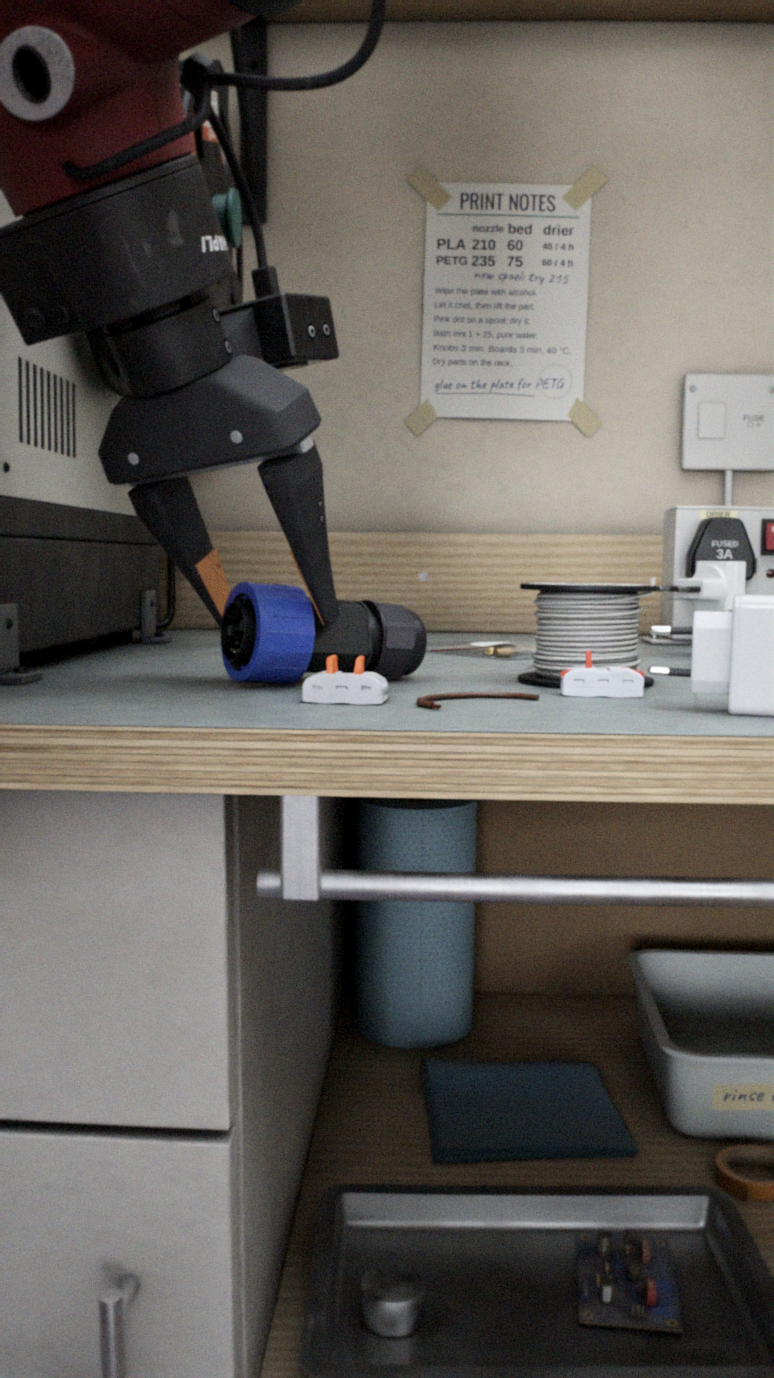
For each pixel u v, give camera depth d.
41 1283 0.478
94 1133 0.473
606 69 0.968
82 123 0.420
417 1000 0.914
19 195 0.444
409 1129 0.786
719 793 0.416
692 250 0.983
